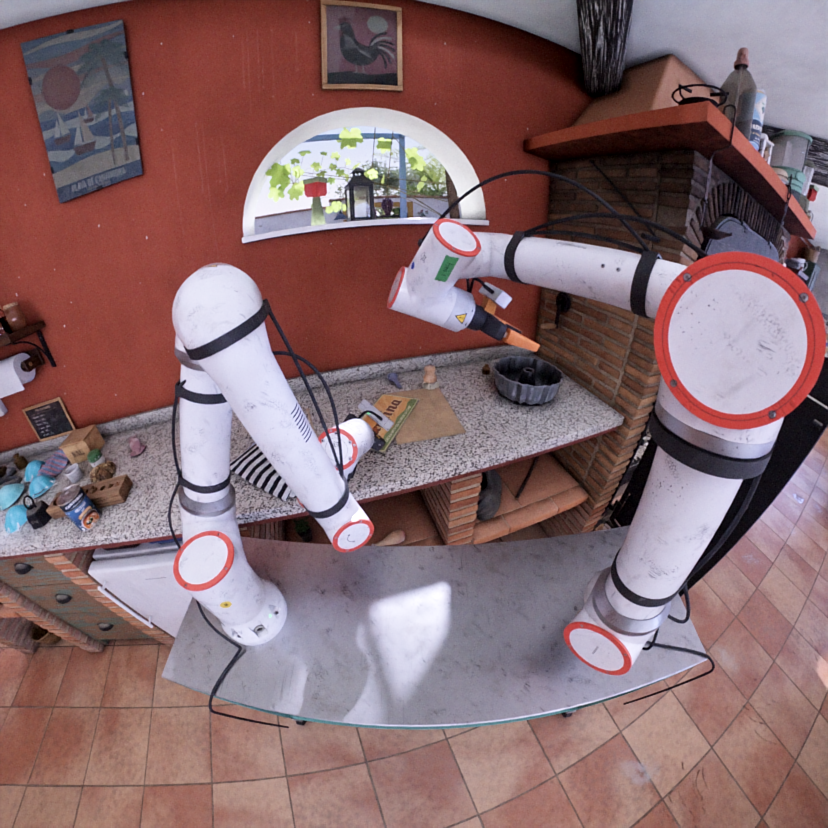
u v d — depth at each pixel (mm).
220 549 408
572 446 1335
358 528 507
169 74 431
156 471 775
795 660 693
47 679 632
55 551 512
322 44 526
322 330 1104
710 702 711
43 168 398
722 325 137
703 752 562
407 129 886
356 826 524
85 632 784
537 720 845
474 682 415
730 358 139
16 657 638
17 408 686
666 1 335
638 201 703
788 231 798
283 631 482
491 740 798
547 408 1054
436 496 1074
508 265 430
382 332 1190
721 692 727
